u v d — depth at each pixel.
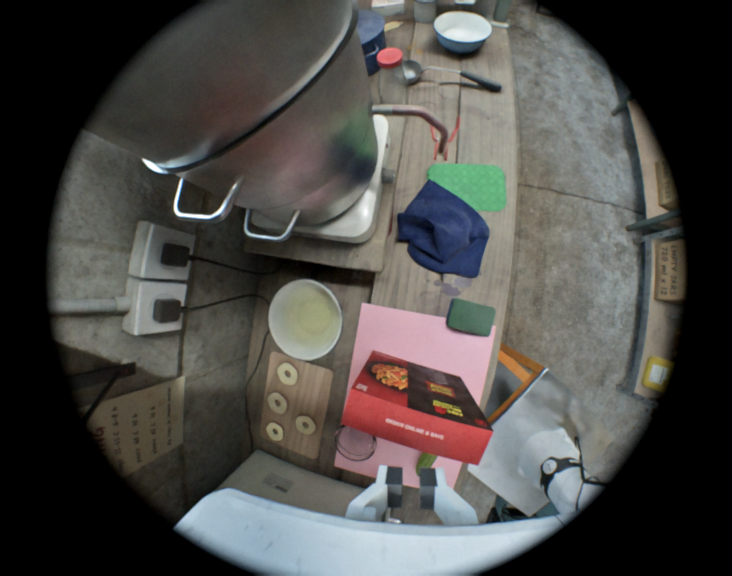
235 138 0.132
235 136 0.131
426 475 0.103
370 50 0.489
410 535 0.062
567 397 0.486
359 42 0.157
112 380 0.226
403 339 0.495
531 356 1.116
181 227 0.353
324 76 0.134
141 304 0.263
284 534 0.062
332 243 0.421
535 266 1.155
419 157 0.525
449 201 0.495
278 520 0.068
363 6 0.617
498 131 0.492
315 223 0.334
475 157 0.499
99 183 0.205
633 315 0.994
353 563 0.051
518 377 0.933
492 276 0.471
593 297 1.065
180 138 0.114
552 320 1.109
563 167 1.154
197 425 0.420
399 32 0.574
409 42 0.563
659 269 0.840
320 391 0.507
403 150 0.535
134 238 0.271
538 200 1.176
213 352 0.468
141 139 0.105
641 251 1.007
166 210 0.317
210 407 0.462
